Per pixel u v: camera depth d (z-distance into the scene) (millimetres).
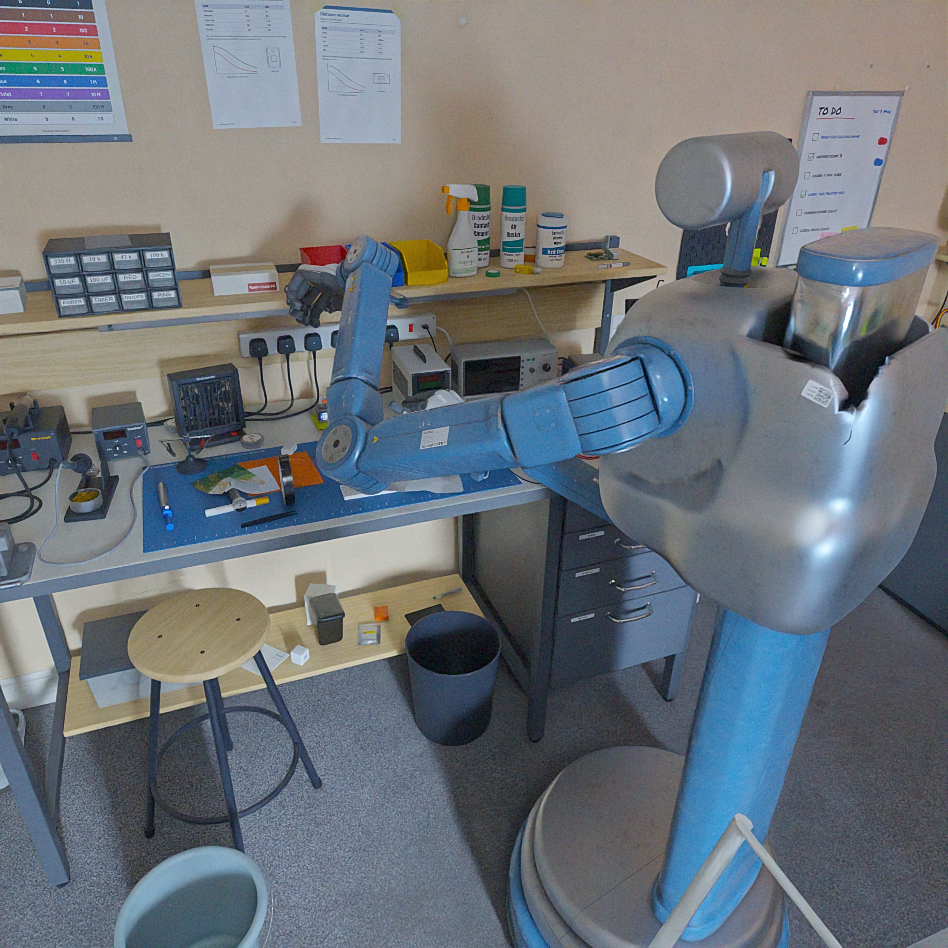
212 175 1840
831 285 876
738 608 1025
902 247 907
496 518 2289
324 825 1963
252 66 1766
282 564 2416
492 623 2420
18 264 1778
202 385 1813
